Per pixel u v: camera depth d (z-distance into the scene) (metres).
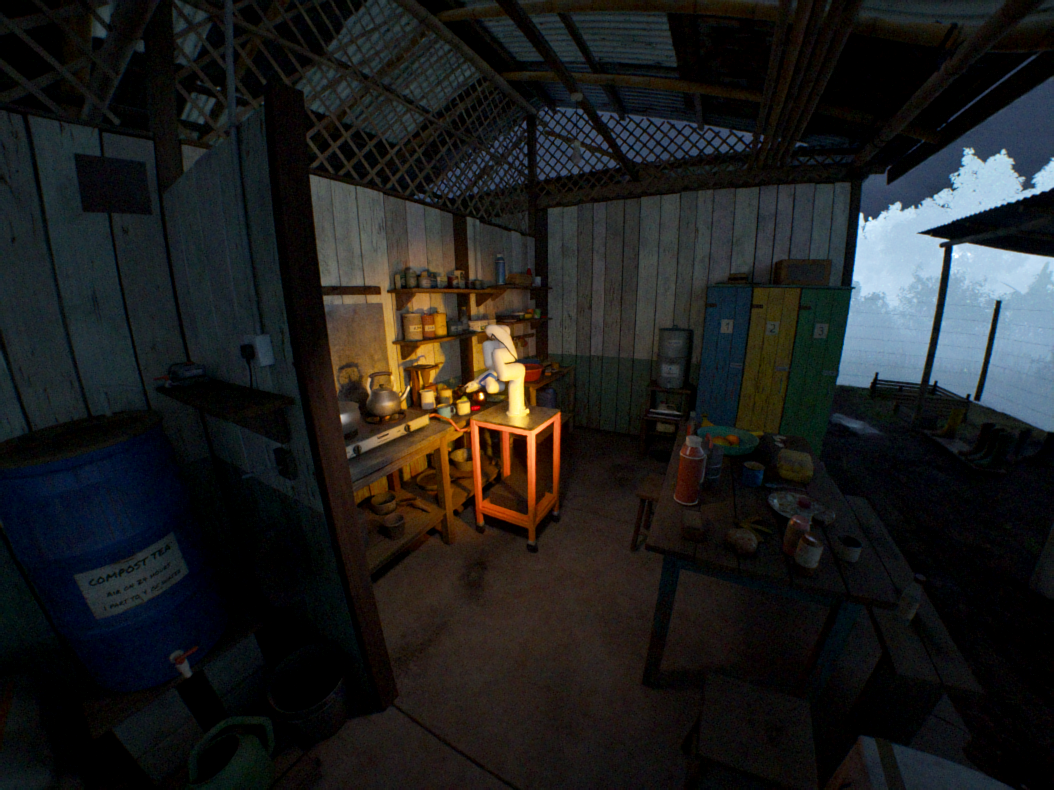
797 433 2.679
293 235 0.792
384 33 2.338
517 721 1.193
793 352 2.570
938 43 1.106
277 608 1.535
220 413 0.795
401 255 2.247
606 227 3.434
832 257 2.585
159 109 1.075
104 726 0.736
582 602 1.739
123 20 0.872
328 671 1.265
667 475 1.537
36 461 0.650
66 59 1.510
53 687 0.933
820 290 2.382
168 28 1.025
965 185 22.104
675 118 3.172
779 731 0.761
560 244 3.707
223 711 1.148
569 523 2.399
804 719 0.778
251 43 1.946
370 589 1.122
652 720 1.169
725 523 1.181
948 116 1.547
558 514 2.398
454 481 2.467
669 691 1.270
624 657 1.432
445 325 2.484
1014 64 1.118
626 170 2.930
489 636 1.558
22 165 0.797
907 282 31.847
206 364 1.226
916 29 1.116
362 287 1.993
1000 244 2.879
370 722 1.175
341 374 1.964
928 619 0.975
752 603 1.653
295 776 0.930
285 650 1.445
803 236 2.654
